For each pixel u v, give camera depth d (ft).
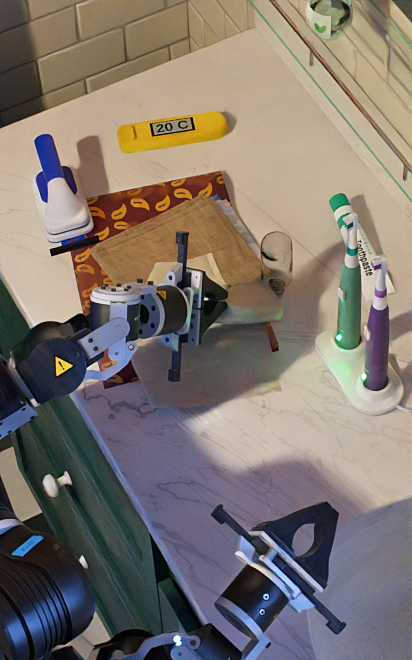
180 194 7.398
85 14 8.684
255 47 7.943
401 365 6.797
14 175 7.522
